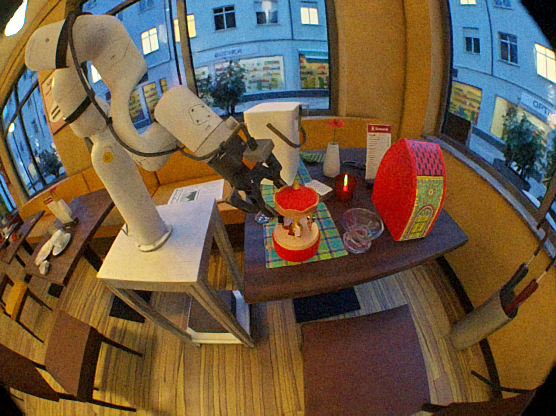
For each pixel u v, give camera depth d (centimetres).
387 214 45.3
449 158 87.8
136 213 37.4
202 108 25.3
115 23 12.2
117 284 37.5
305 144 133.2
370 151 56.4
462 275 78.9
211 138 26.6
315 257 41.4
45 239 51.9
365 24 81.7
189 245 44.0
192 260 40.2
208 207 55.7
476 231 69.1
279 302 105.2
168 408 50.2
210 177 137.5
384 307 91.7
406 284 99.8
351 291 103.6
